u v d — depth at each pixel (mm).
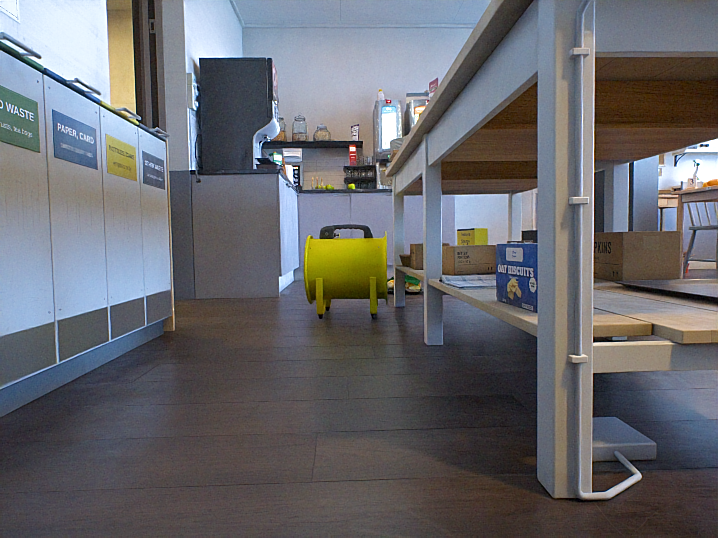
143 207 1710
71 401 1137
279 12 4741
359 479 740
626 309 870
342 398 1124
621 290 1181
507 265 962
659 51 660
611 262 1436
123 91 4262
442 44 5089
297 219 4500
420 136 1688
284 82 5046
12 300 1023
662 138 1243
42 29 1622
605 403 1059
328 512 651
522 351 1561
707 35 661
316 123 5079
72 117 1266
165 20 3125
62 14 1742
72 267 1253
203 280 3231
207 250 3223
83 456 838
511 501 670
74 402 1130
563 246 655
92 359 1418
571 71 644
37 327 1103
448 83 1123
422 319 2230
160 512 658
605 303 954
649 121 1132
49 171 1162
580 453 661
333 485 723
